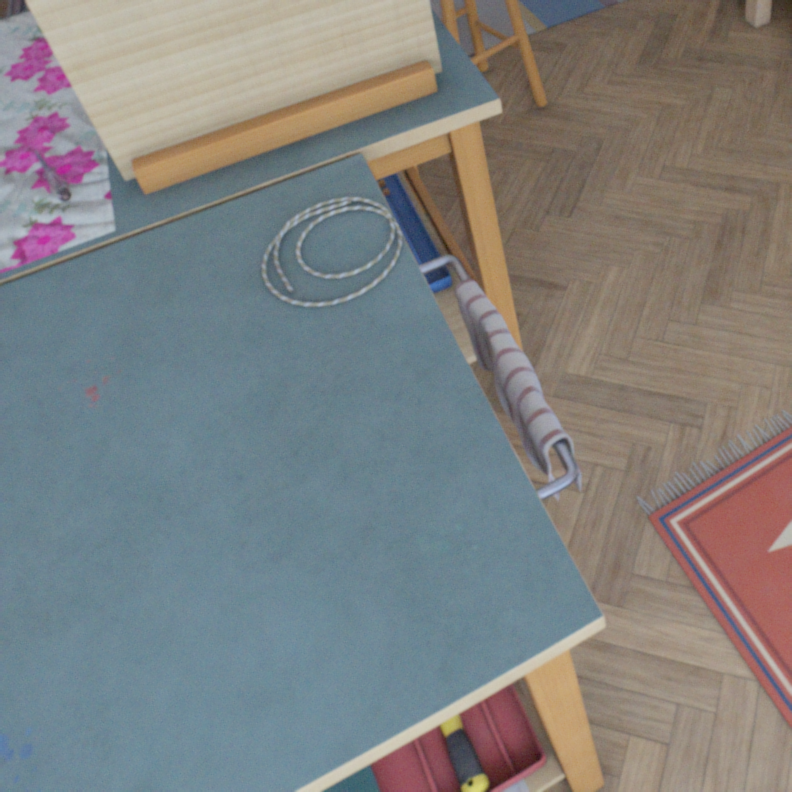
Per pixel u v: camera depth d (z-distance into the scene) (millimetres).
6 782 523
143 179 990
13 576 638
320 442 743
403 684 585
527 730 1009
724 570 1354
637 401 1619
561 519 1435
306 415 765
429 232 1710
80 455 728
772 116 2297
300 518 686
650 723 1180
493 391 1641
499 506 696
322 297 876
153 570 647
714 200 2049
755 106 2333
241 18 967
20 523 675
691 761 1139
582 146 2215
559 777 972
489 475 718
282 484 710
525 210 2035
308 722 563
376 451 736
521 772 951
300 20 1011
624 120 2296
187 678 584
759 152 2183
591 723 1183
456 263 963
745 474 1488
